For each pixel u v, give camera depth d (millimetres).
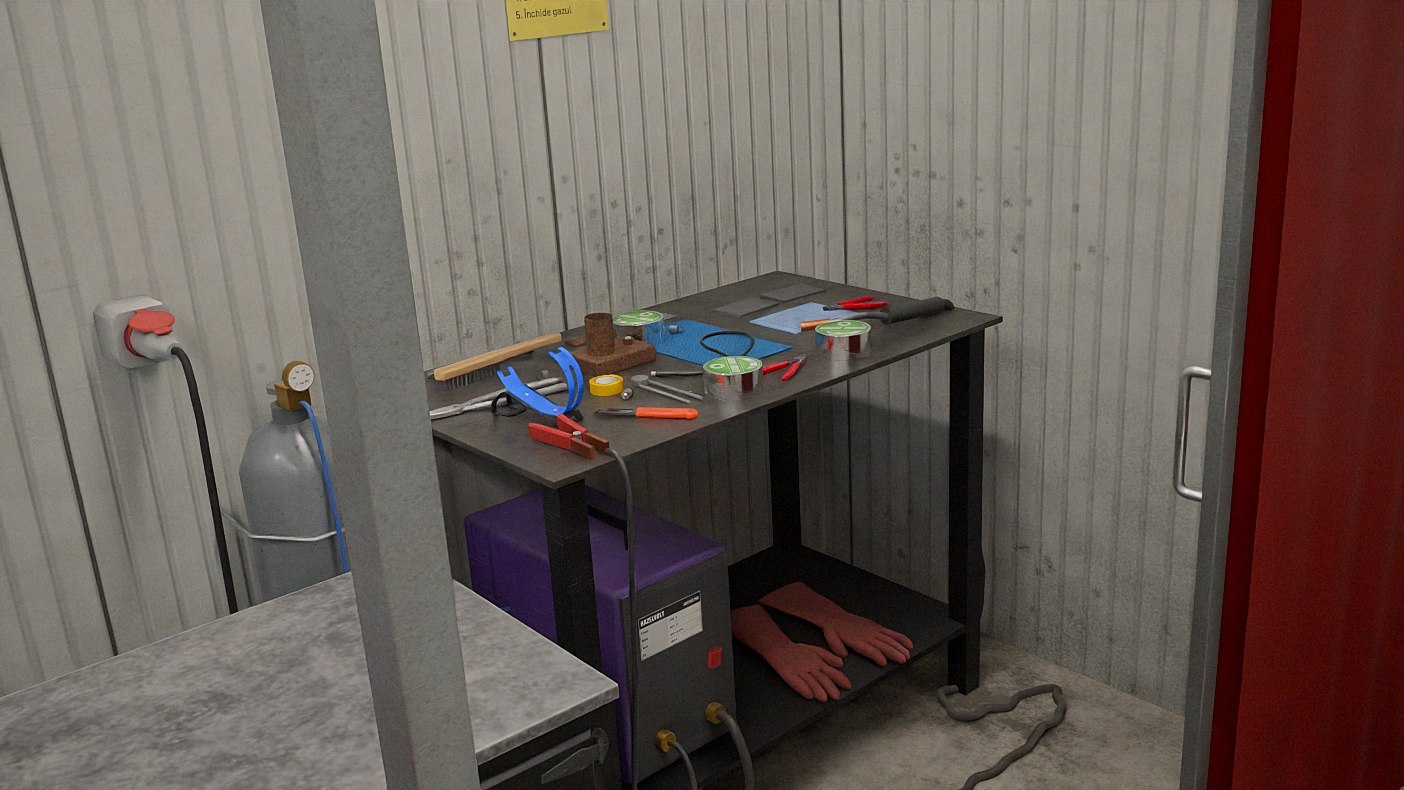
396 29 2370
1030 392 2847
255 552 2288
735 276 3064
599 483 2922
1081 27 2526
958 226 2874
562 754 1584
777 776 2656
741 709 2577
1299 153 1291
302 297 2360
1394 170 1453
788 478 3164
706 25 2846
